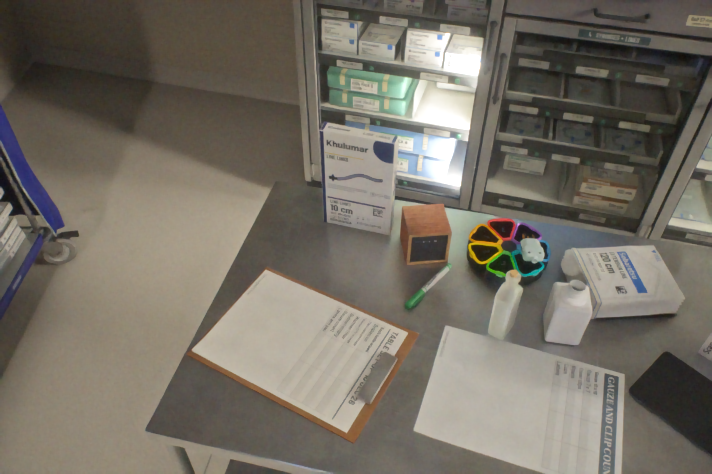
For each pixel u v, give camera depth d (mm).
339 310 1069
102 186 2665
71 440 1812
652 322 1059
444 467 870
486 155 2168
